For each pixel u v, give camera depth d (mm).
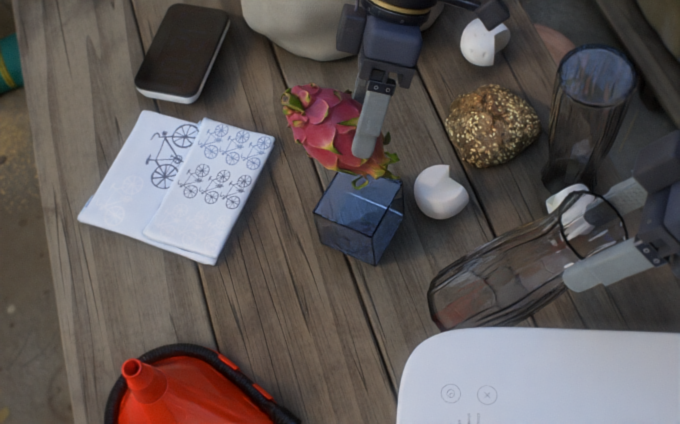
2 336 2084
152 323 971
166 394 822
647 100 2213
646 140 2186
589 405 652
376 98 747
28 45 1203
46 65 1182
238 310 970
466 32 1095
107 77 1160
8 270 2175
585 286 628
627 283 941
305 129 795
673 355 666
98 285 1002
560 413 651
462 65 1113
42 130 1125
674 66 2172
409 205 1016
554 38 2117
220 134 1072
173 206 1029
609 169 1015
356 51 758
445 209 968
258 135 1067
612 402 651
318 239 1005
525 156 1035
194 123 1099
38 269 2168
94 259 1020
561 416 649
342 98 798
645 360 666
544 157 1032
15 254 2197
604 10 2285
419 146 1056
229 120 1105
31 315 2105
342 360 928
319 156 810
